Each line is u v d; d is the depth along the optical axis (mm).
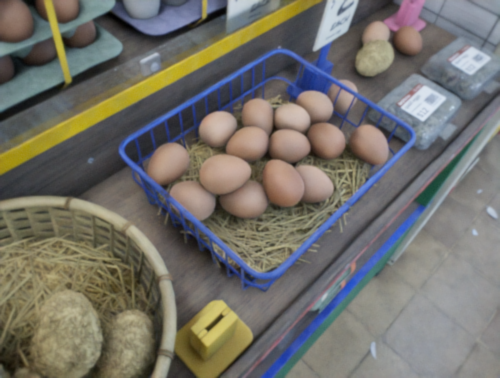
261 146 548
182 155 522
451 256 1428
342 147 564
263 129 575
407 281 1360
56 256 471
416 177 623
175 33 572
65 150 489
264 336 449
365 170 589
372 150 563
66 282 452
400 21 830
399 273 1374
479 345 1259
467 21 832
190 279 501
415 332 1266
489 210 1552
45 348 335
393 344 1239
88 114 481
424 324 1282
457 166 1028
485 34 822
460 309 1320
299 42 721
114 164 566
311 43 753
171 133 615
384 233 1022
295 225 524
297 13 662
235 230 516
